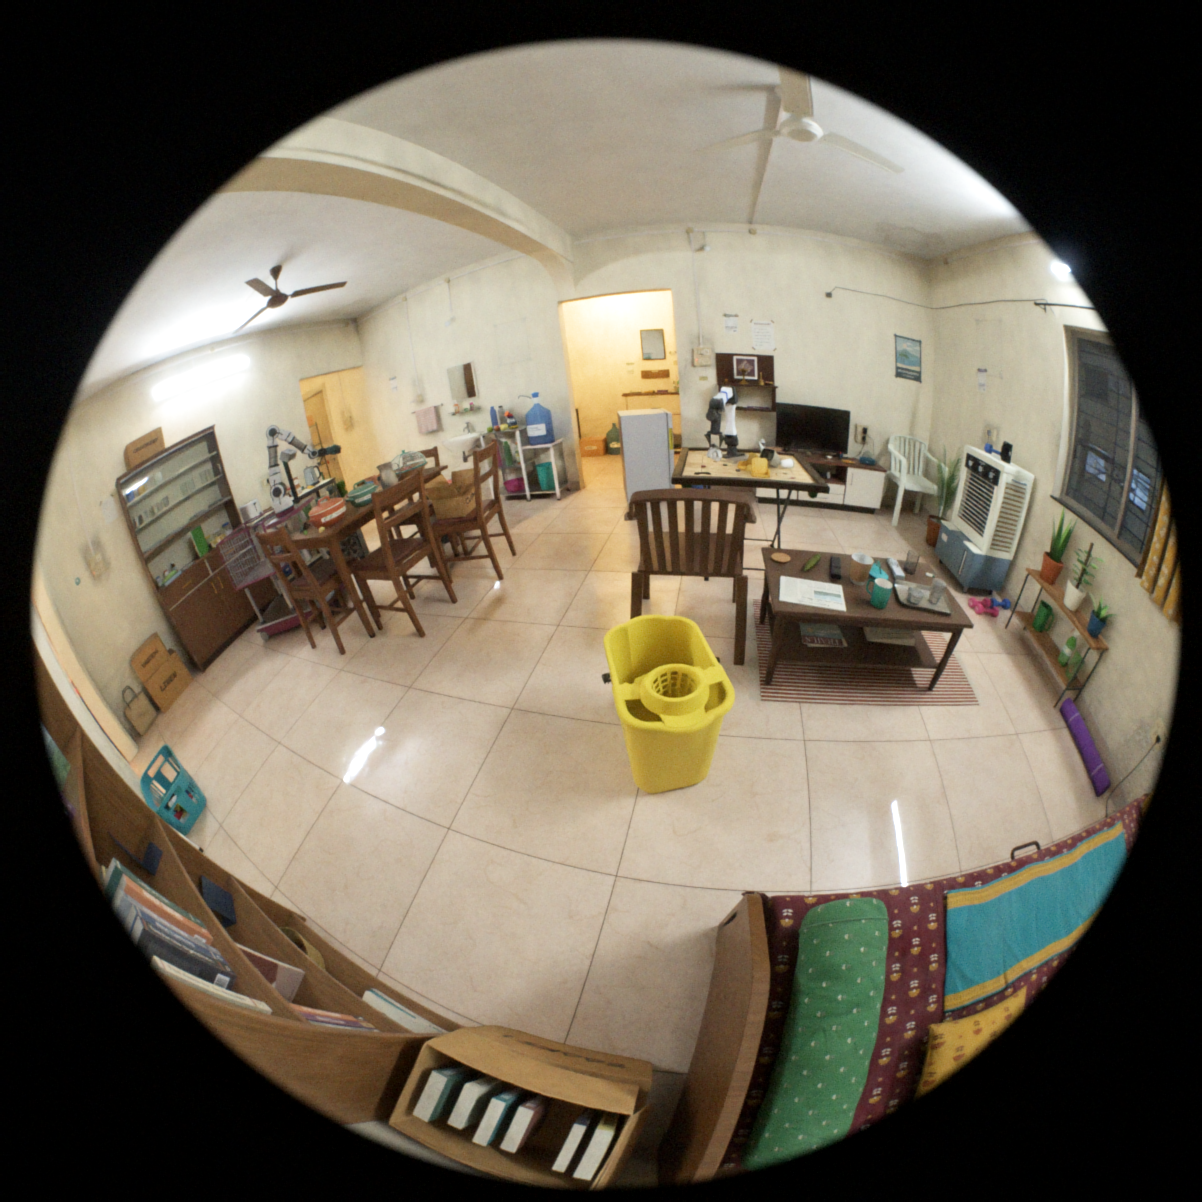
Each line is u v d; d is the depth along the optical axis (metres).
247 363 2.113
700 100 0.507
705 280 2.578
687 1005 0.644
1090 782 0.596
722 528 1.401
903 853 0.858
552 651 1.949
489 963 0.775
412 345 3.478
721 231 2.211
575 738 1.491
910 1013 0.256
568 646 1.970
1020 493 1.400
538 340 3.274
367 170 0.552
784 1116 0.134
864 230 1.580
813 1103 0.134
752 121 0.608
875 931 0.360
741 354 2.928
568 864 1.060
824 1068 0.188
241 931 0.422
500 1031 0.527
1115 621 0.656
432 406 3.851
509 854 1.094
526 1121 0.192
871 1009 0.250
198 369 1.569
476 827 1.180
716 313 2.757
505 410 3.807
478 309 3.138
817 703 1.472
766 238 2.137
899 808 0.998
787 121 0.421
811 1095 0.151
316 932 0.749
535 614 2.237
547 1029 0.602
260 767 1.337
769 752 1.324
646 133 0.863
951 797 0.949
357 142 0.387
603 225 2.303
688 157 1.104
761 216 1.879
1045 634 1.260
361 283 2.298
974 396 1.804
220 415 2.033
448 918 0.891
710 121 0.683
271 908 0.655
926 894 0.464
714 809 1.171
